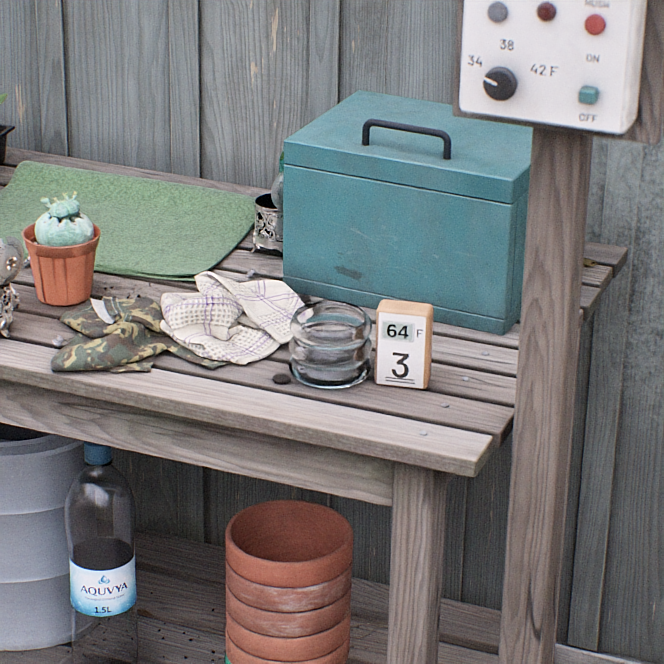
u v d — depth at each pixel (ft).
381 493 6.744
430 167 7.184
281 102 8.601
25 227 8.174
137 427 7.029
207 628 8.755
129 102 8.891
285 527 7.933
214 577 9.081
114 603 8.115
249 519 7.855
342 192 7.384
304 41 8.442
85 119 9.016
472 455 6.486
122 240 8.066
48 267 7.397
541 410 6.529
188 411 6.808
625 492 8.727
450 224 7.240
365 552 9.389
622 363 8.452
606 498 8.742
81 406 7.087
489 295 7.286
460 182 7.155
